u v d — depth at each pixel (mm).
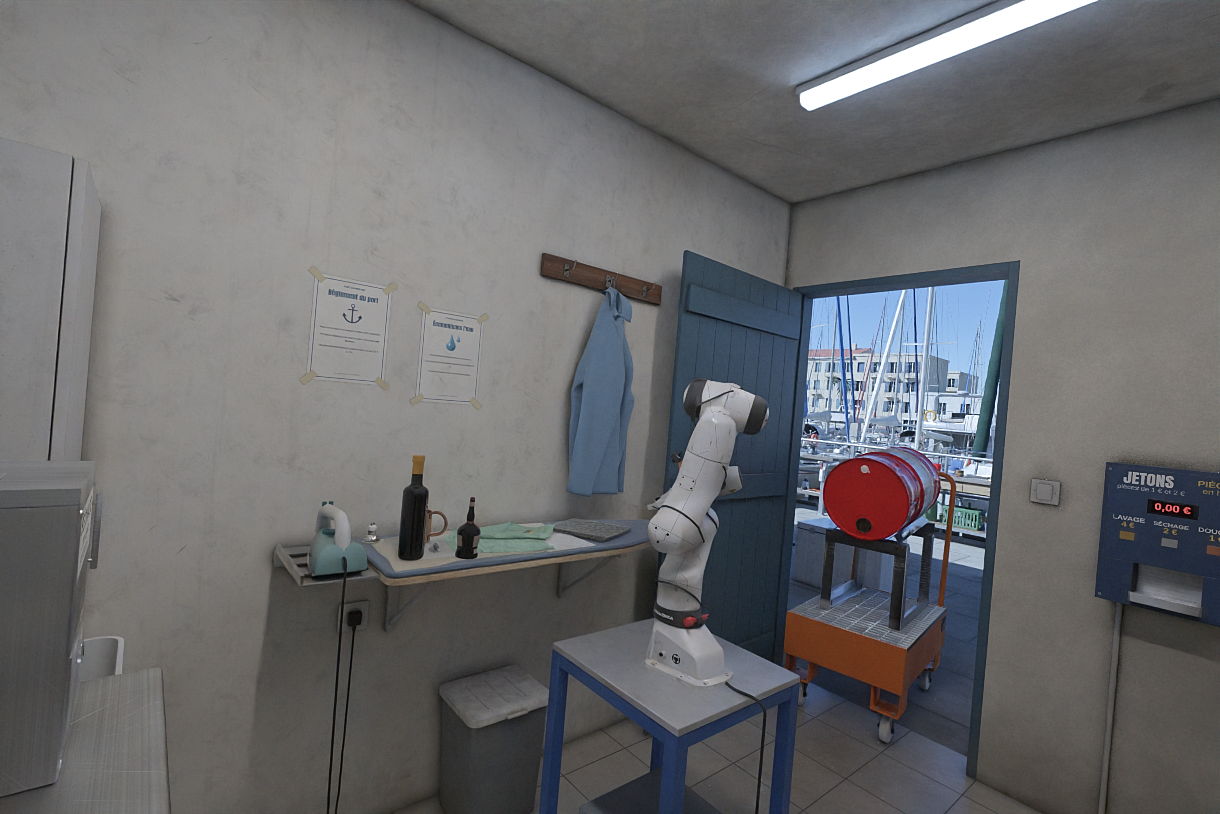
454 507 1851
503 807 1749
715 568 2542
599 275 2162
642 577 2430
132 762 423
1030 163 2182
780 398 2824
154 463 1349
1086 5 1465
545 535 1833
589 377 2076
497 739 1710
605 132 2166
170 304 1351
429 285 1756
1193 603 1713
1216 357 1771
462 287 1826
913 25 1590
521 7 1651
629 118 2235
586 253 2140
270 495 1509
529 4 1635
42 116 1197
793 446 2956
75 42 1222
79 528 405
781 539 2954
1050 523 2064
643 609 2445
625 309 2160
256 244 1457
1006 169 2242
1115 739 1894
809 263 2888
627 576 2372
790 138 2287
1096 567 1958
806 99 1900
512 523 1922
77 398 1100
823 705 2674
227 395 1435
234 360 1440
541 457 2060
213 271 1402
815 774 2145
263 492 1498
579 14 1660
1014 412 2171
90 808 376
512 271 1940
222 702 1465
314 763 1618
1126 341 1935
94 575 1291
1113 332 1963
